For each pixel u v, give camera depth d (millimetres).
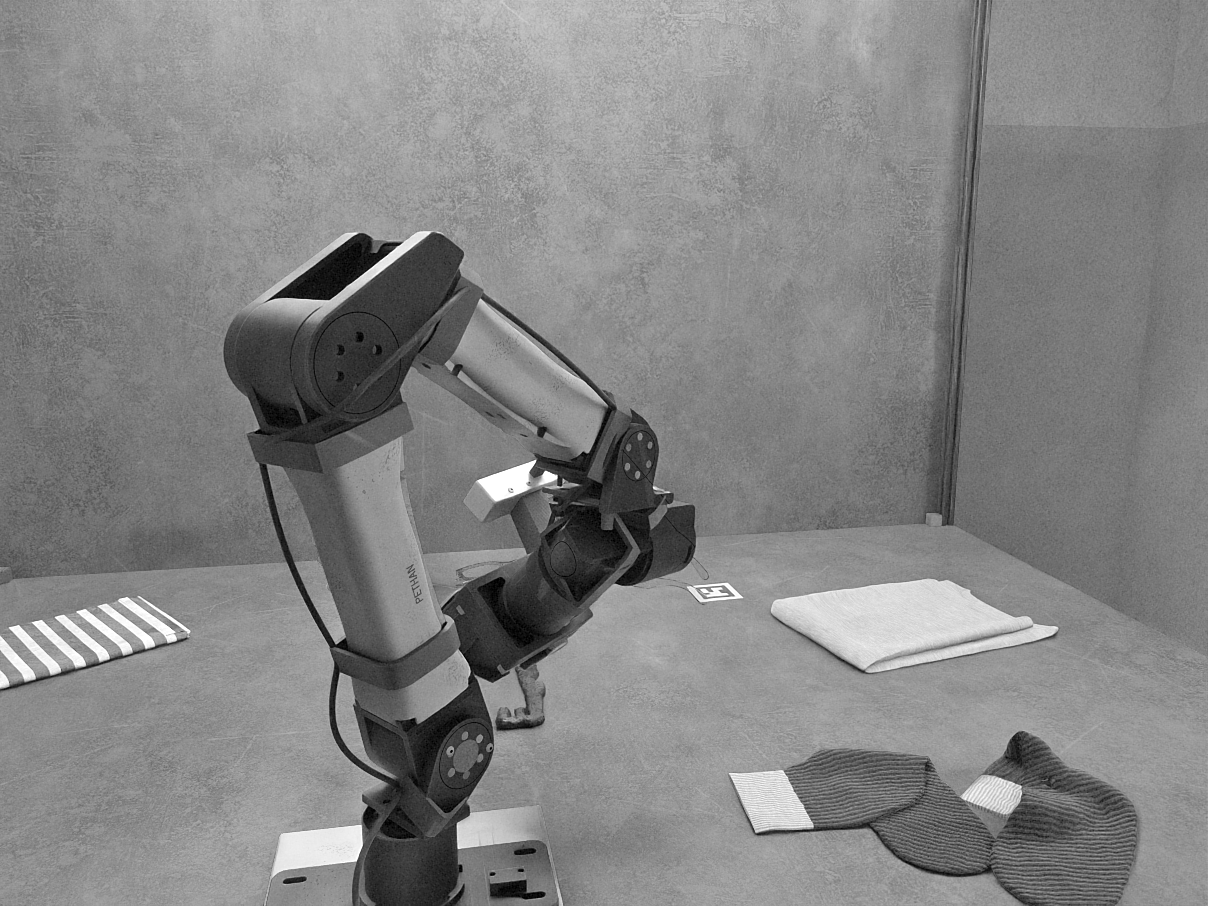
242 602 1236
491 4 1295
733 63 1371
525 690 973
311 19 1257
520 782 821
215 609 1212
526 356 623
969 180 1453
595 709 949
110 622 1140
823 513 1539
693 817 770
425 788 597
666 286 1417
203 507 1355
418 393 1380
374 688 595
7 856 723
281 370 503
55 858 720
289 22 1253
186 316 1301
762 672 1030
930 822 754
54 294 1265
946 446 1540
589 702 964
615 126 1358
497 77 1315
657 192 1387
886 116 1429
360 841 714
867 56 1406
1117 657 1065
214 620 1177
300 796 800
